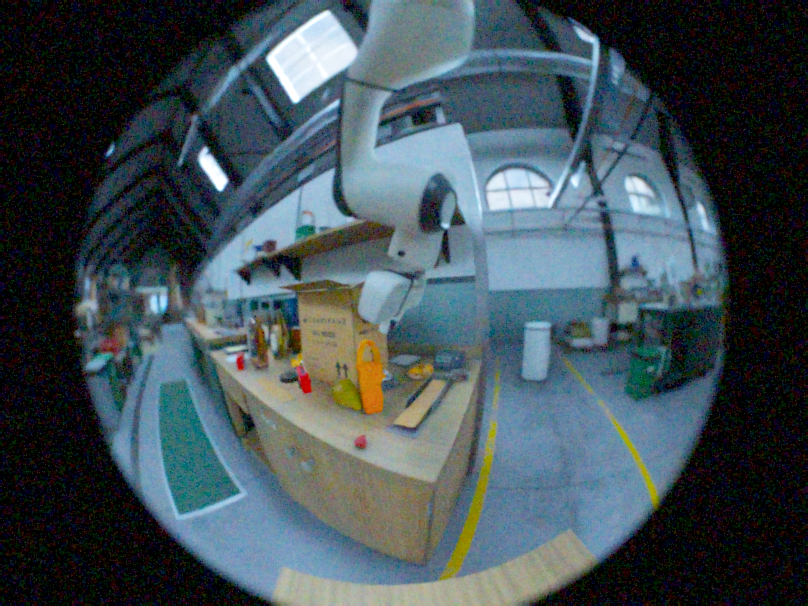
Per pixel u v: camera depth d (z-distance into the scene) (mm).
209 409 1242
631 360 1048
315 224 1343
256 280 1821
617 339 2186
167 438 540
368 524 341
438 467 260
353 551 366
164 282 14850
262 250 1552
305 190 1416
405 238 325
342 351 592
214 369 907
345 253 1209
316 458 394
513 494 626
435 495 274
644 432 448
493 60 1355
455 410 448
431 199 218
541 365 1954
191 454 578
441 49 77
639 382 837
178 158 1160
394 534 302
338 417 428
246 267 1626
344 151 214
